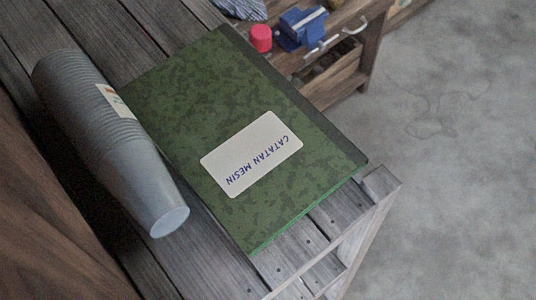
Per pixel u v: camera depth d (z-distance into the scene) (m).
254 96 0.744
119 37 0.829
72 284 0.326
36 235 0.323
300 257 0.647
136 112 0.737
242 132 0.716
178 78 0.764
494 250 2.257
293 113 0.728
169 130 0.721
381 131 2.562
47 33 0.838
